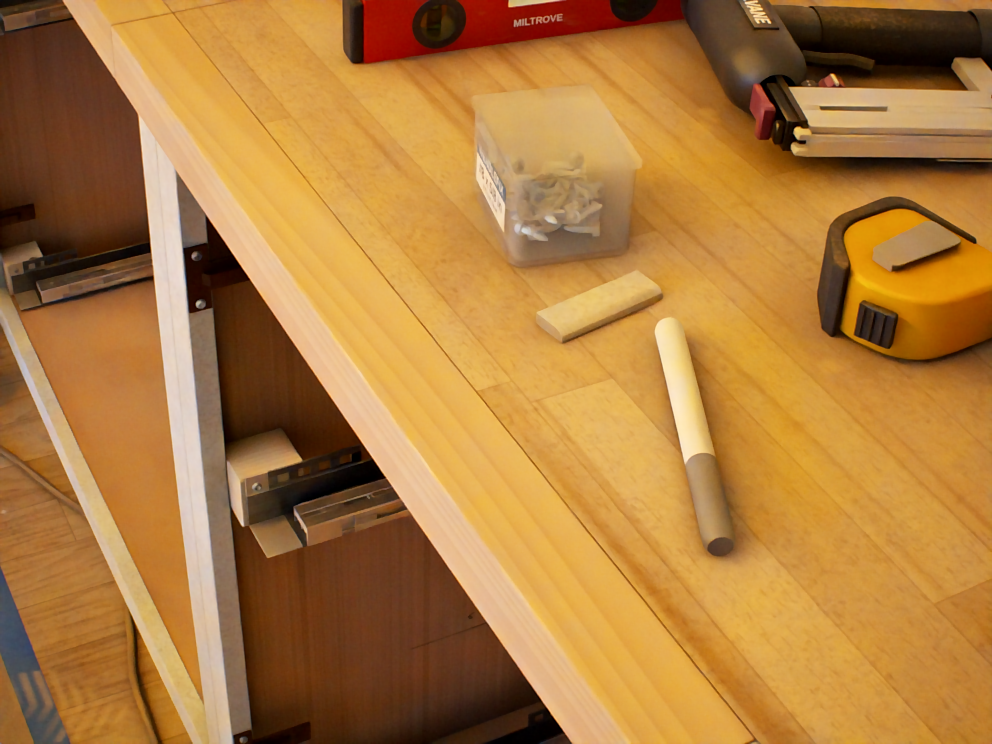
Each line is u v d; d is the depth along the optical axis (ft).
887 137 2.747
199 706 5.006
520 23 3.130
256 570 4.176
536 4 3.119
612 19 3.202
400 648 4.617
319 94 2.960
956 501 2.125
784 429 2.236
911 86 3.075
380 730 4.790
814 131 2.726
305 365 3.871
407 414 2.237
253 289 3.674
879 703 1.841
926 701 1.844
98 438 6.018
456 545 2.127
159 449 5.981
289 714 4.557
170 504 5.746
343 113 2.905
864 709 1.834
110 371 6.341
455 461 2.163
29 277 6.708
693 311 2.452
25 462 6.639
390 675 4.665
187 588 5.419
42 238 6.807
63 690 5.669
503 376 2.311
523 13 3.120
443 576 4.528
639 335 2.399
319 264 2.521
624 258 2.560
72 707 5.609
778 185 2.755
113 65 3.236
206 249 3.467
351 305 2.437
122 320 6.612
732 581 1.997
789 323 2.435
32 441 6.747
